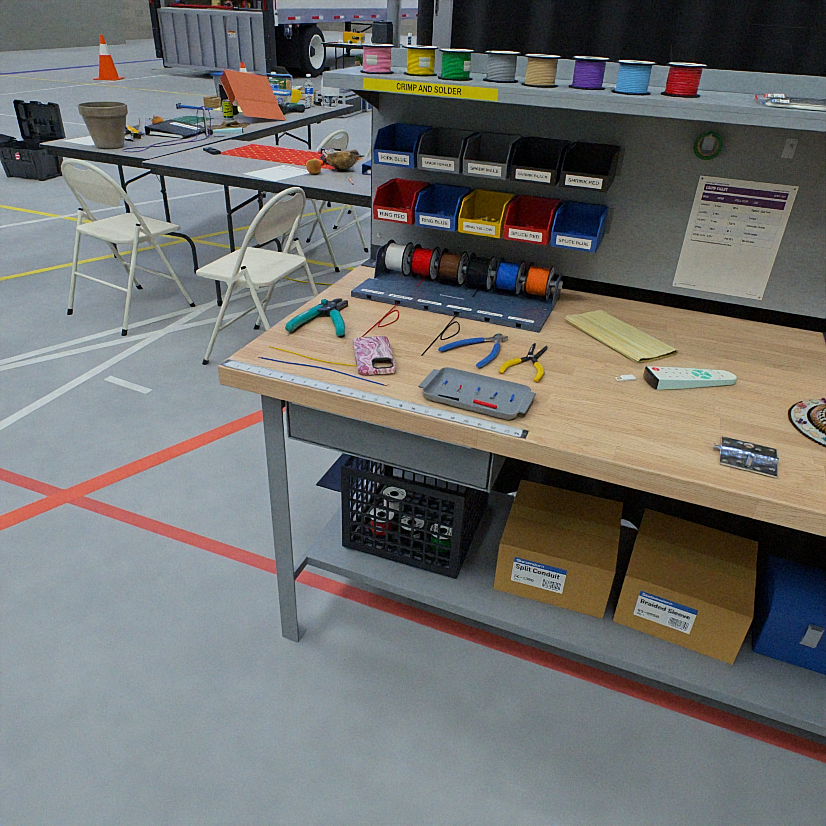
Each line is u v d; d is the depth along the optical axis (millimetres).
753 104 1257
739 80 1408
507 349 1478
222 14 12258
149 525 2222
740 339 1565
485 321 1595
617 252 1664
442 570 1786
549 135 1595
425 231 1828
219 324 3033
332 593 1999
